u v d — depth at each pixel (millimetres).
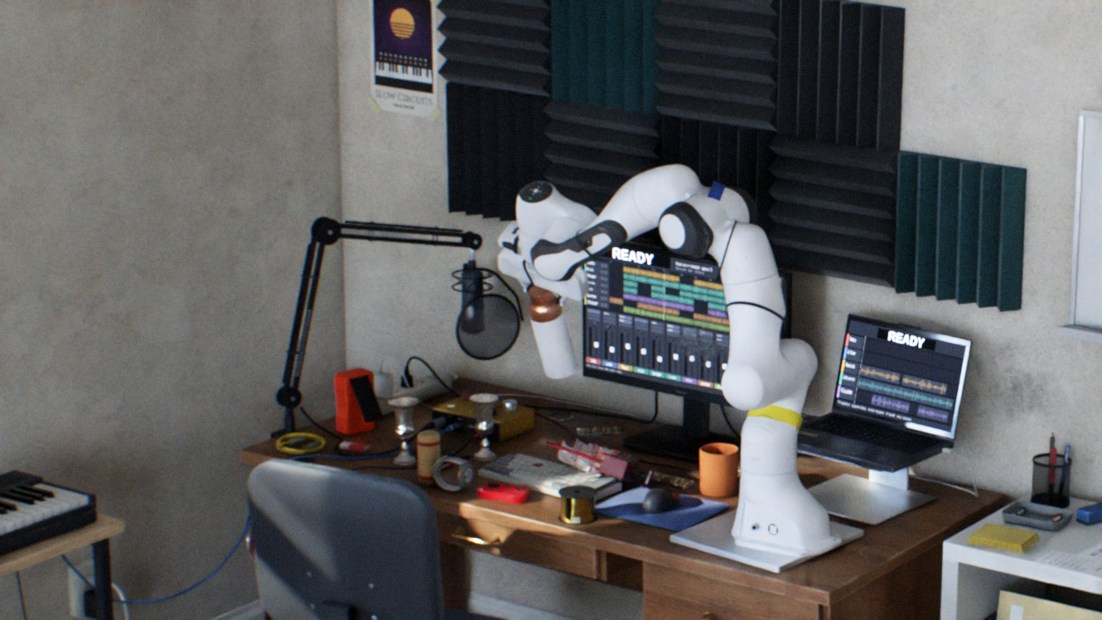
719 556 5336
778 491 5352
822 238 5828
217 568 5802
